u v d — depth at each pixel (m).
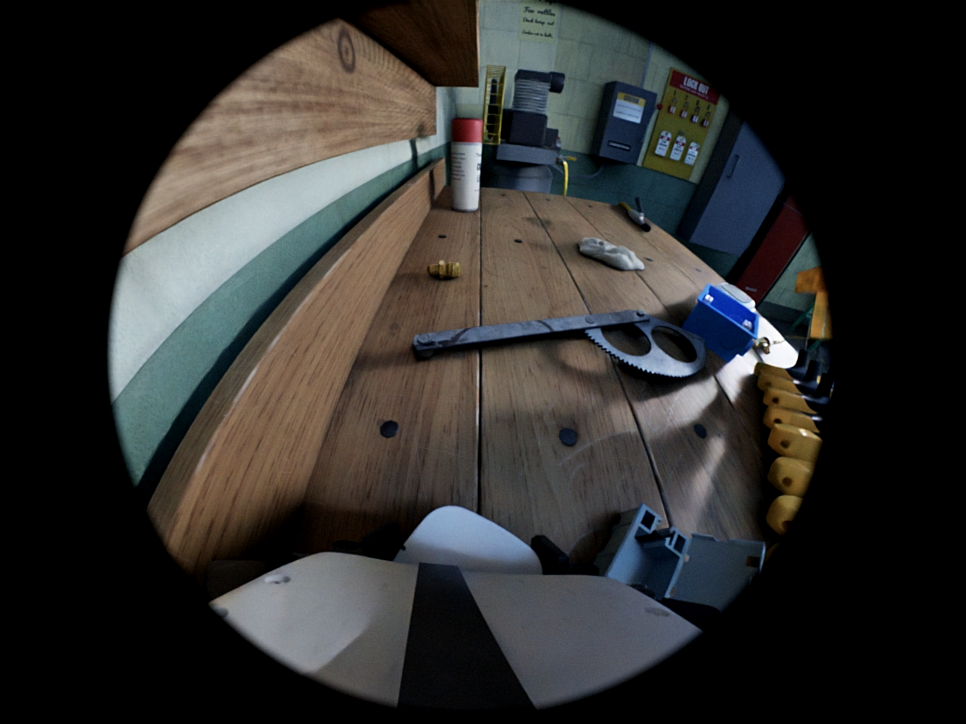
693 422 0.195
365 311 0.246
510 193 0.714
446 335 0.230
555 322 0.251
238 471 0.092
